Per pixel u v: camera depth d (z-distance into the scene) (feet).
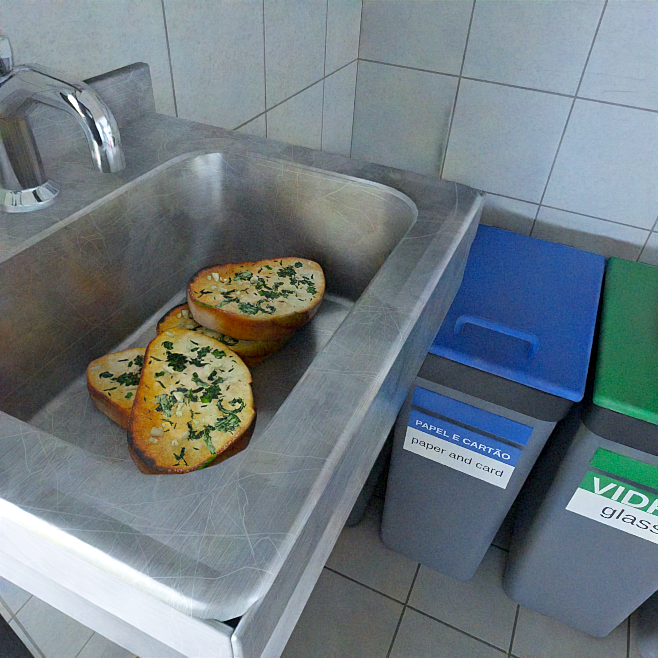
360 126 3.681
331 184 1.594
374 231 1.608
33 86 1.104
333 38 3.039
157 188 1.554
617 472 2.483
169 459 1.074
